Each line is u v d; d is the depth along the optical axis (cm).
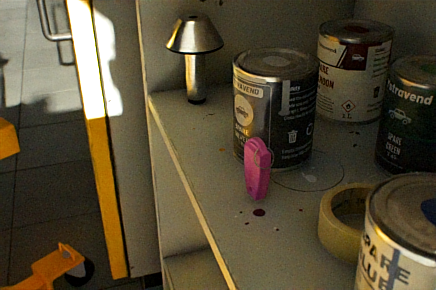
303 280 48.4
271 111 60.4
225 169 65.5
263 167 56.2
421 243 33.1
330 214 51.2
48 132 183.7
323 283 48.0
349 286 47.6
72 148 173.5
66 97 209.9
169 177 95.7
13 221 139.3
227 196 60.3
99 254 127.5
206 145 70.9
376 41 69.2
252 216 57.0
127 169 98.3
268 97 59.6
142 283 118.8
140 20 80.1
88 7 82.1
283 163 64.0
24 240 132.4
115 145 95.0
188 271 101.0
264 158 55.7
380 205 36.7
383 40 69.6
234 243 53.1
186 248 105.4
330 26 75.3
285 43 89.9
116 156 96.2
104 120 92.2
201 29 74.7
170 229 101.7
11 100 208.0
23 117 194.4
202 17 76.2
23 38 277.8
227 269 50.1
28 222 138.9
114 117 92.3
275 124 61.2
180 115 79.0
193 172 64.9
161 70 85.1
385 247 34.5
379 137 64.1
